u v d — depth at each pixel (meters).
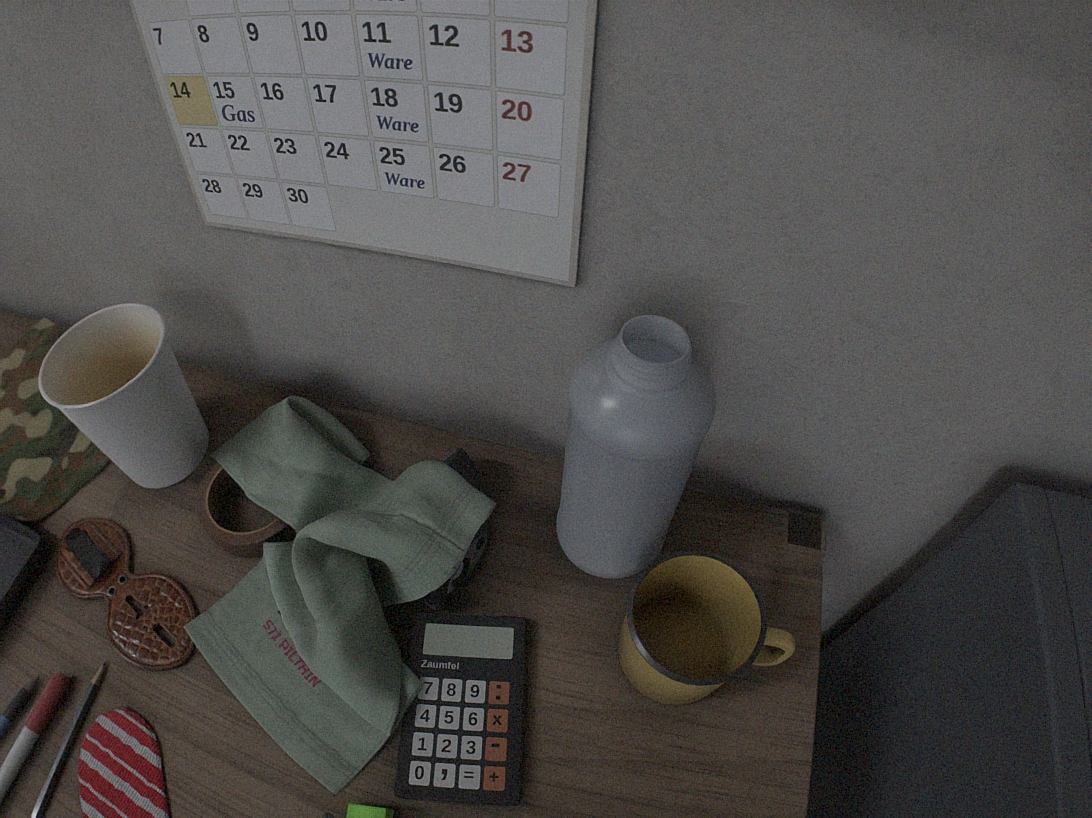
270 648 0.412
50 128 0.413
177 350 0.616
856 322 0.363
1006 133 0.248
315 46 0.312
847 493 0.490
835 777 0.530
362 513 0.414
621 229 0.364
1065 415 0.359
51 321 0.662
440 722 0.378
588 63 0.287
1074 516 0.363
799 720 0.390
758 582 0.463
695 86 0.286
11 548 0.442
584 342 0.444
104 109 0.386
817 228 0.324
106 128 0.400
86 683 0.380
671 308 0.399
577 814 0.351
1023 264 0.295
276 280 0.484
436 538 0.395
